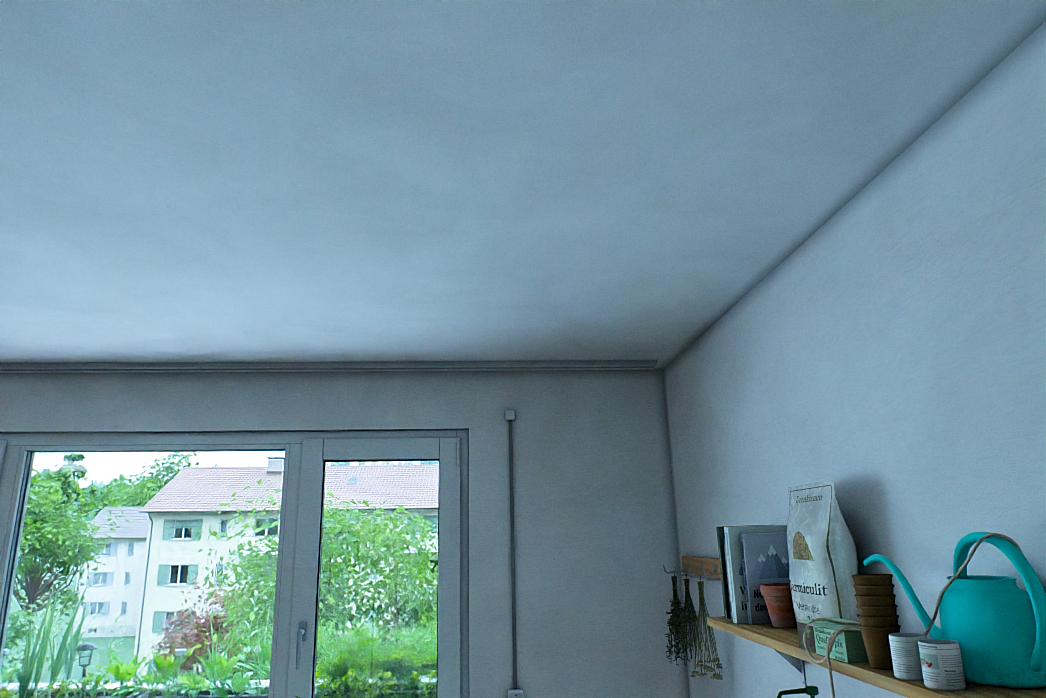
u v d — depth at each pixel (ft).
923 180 3.841
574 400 9.085
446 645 8.134
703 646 7.616
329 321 6.909
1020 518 3.132
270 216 4.648
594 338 7.741
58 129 3.583
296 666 7.794
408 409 8.887
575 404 9.070
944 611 3.111
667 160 4.078
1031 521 3.066
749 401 6.362
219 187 4.245
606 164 4.108
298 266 5.509
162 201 4.394
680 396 8.515
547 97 3.462
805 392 5.271
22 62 3.063
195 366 8.324
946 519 3.650
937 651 2.860
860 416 4.503
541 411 9.008
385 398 8.907
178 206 4.467
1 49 2.973
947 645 2.852
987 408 3.353
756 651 6.164
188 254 5.217
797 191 4.482
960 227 3.542
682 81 3.359
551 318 6.994
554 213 4.720
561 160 4.053
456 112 3.566
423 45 3.068
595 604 8.339
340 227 4.844
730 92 3.450
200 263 5.392
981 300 3.394
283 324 6.966
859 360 4.516
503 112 3.577
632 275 5.886
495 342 7.801
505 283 5.999
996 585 2.935
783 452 5.650
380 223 4.800
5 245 4.952
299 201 4.455
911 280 3.961
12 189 4.171
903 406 4.039
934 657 2.862
